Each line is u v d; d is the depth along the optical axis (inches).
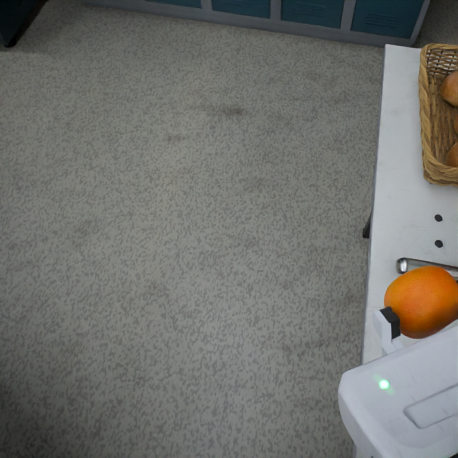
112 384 49.43
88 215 60.00
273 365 50.99
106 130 67.41
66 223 59.29
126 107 69.84
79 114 68.82
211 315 53.67
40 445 46.24
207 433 47.29
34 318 52.82
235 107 70.55
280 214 61.01
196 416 48.07
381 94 34.43
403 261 26.21
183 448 46.51
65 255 56.98
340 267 57.34
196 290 55.19
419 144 31.95
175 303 54.28
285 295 55.22
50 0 82.35
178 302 54.35
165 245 58.13
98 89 71.57
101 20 79.99
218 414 48.24
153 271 56.27
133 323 52.89
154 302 54.26
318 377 50.48
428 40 80.06
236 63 75.55
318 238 59.34
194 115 69.45
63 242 57.89
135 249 57.71
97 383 49.43
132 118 68.75
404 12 70.75
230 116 69.58
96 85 71.99
